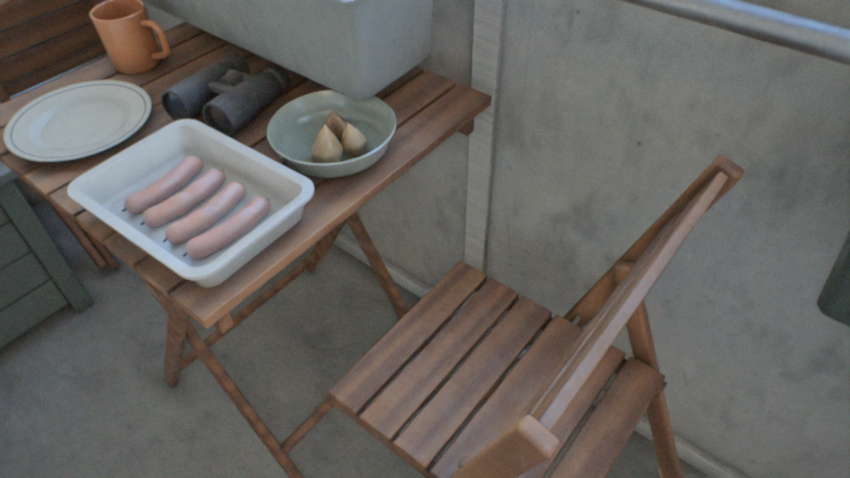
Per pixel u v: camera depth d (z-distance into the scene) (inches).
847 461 39.57
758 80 29.42
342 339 58.64
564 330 36.69
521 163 42.80
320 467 49.88
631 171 37.22
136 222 29.47
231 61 37.23
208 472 49.80
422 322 37.31
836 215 30.78
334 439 51.55
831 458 40.29
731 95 30.66
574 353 23.38
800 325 35.88
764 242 34.24
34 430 52.73
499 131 42.37
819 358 36.37
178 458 50.68
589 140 37.89
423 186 51.76
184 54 41.06
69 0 58.42
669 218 29.53
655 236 30.08
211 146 31.83
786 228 32.91
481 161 44.61
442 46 41.18
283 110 32.81
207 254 27.43
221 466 50.12
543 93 38.06
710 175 26.80
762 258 34.91
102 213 27.58
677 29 30.48
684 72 31.52
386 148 31.18
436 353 35.73
